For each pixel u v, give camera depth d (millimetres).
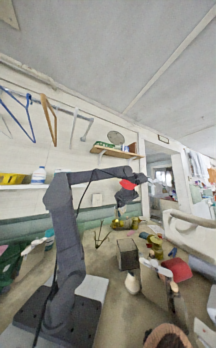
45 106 242
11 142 503
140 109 946
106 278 296
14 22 429
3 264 320
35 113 595
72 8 395
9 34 467
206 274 291
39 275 303
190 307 230
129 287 261
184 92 760
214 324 203
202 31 451
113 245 448
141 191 922
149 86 710
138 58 553
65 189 238
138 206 878
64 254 220
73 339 173
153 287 245
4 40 488
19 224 452
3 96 529
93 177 297
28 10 401
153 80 668
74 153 670
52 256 379
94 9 397
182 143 1772
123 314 216
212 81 675
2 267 310
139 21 425
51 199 221
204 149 2084
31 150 542
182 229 447
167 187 3780
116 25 437
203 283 285
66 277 208
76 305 221
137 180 365
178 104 879
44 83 668
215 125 1189
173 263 310
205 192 1819
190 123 1163
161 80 672
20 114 552
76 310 212
